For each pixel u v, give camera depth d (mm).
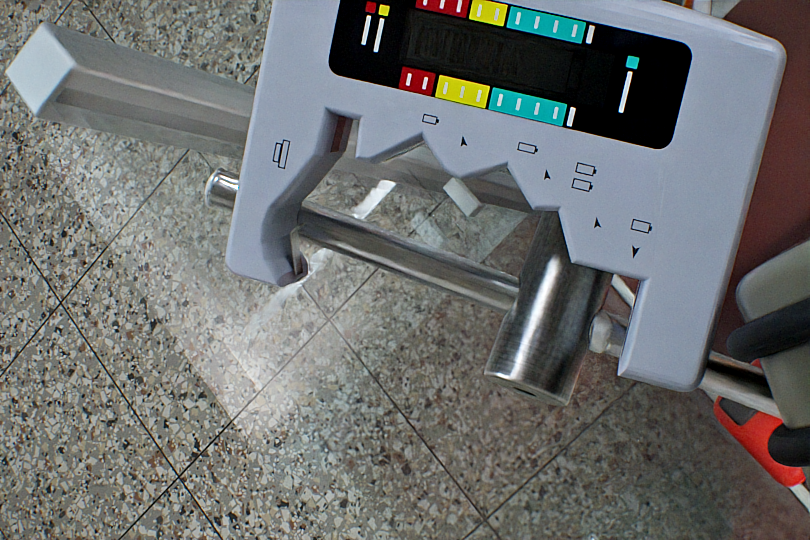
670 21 192
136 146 1497
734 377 221
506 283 228
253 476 1407
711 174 194
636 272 200
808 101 700
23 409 1573
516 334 222
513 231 1269
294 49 207
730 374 221
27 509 1566
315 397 1372
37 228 1569
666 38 193
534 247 228
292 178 211
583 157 199
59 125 1556
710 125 193
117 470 1499
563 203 201
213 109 400
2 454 1588
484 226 1284
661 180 196
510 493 1263
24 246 1578
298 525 1378
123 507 1493
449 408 1297
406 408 1320
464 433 1289
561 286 222
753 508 1150
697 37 191
